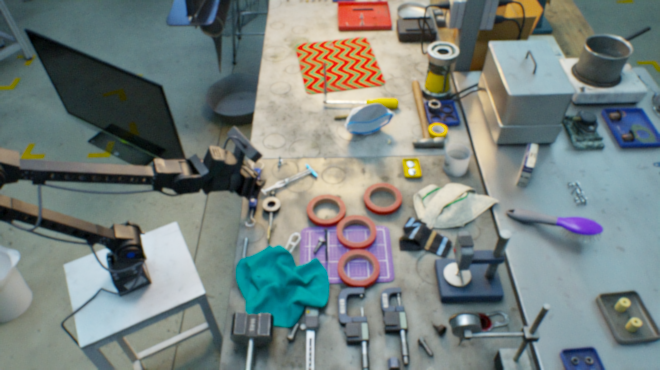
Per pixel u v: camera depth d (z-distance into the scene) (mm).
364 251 1305
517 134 1554
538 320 938
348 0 2214
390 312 1189
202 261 2391
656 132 1603
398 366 1101
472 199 1430
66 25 3843
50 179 1095
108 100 2674
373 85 1809
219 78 3370
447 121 1644
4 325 2185
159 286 1426
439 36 2211
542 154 1567
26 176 1067
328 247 1337
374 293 1246
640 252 1319
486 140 1613
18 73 3431
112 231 1301
